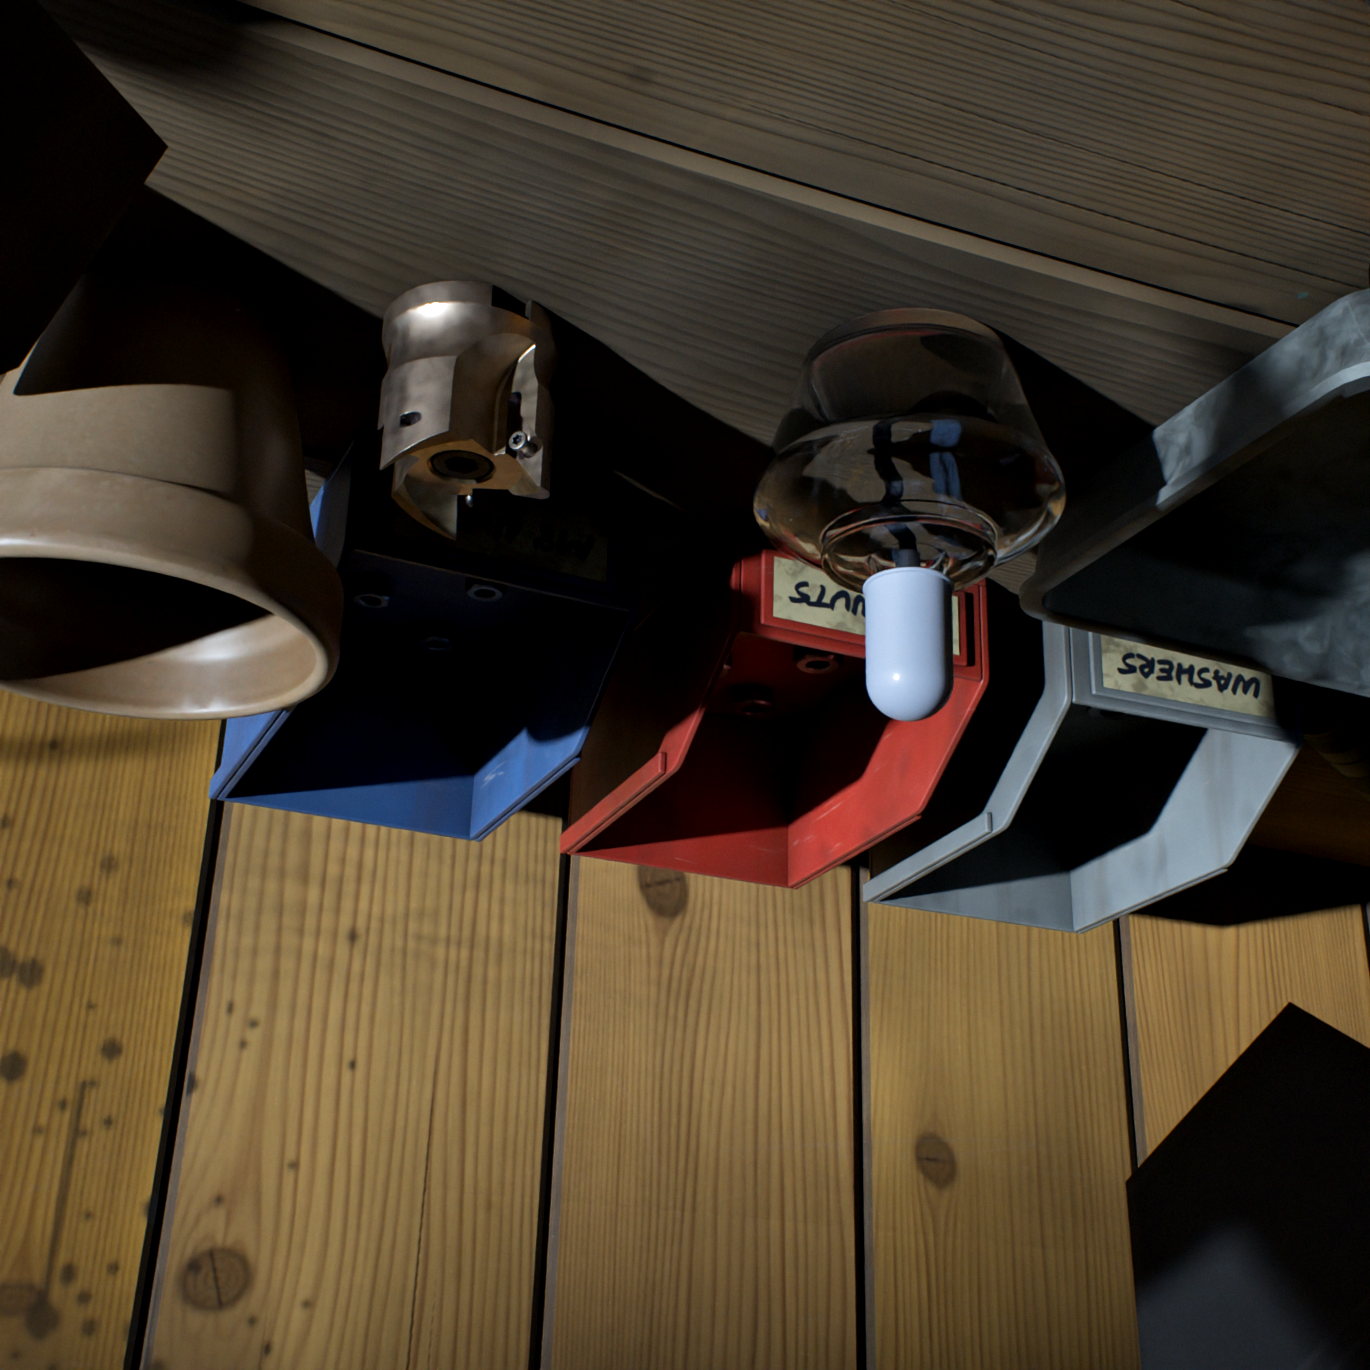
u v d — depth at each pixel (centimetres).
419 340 52.5
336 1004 75.4
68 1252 68.8
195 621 56.8
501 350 52.9
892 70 44.7
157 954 73.4
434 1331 72.7
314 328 55.2
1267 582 67.0
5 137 6.0
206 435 50.0
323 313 54.4
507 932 79.2
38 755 74.3
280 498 51.0
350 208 50.0
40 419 49.4
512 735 71.6
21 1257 68.2
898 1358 79.6
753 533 65.2
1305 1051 7.5
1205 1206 7.4
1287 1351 6.6
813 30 43.6
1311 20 43.2
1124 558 64.8
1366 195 48.6
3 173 6.2
